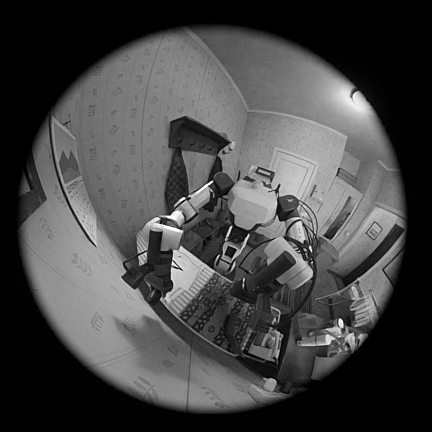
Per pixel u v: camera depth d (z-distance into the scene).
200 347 0.270
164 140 0.580
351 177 0.618
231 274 1.195
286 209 0.387
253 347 0.184
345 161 0.740
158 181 0.737
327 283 1.033
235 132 1.300
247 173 1.923
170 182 0.792
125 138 0.350
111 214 0.487
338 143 0.551
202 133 0.789
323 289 0.948
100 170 0.319
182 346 0.181
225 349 0.194
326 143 0.714
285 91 0.424
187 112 0.555
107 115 0.177
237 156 1.797
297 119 0.827
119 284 0.222
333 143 0.618
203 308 0.359
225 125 1.022
